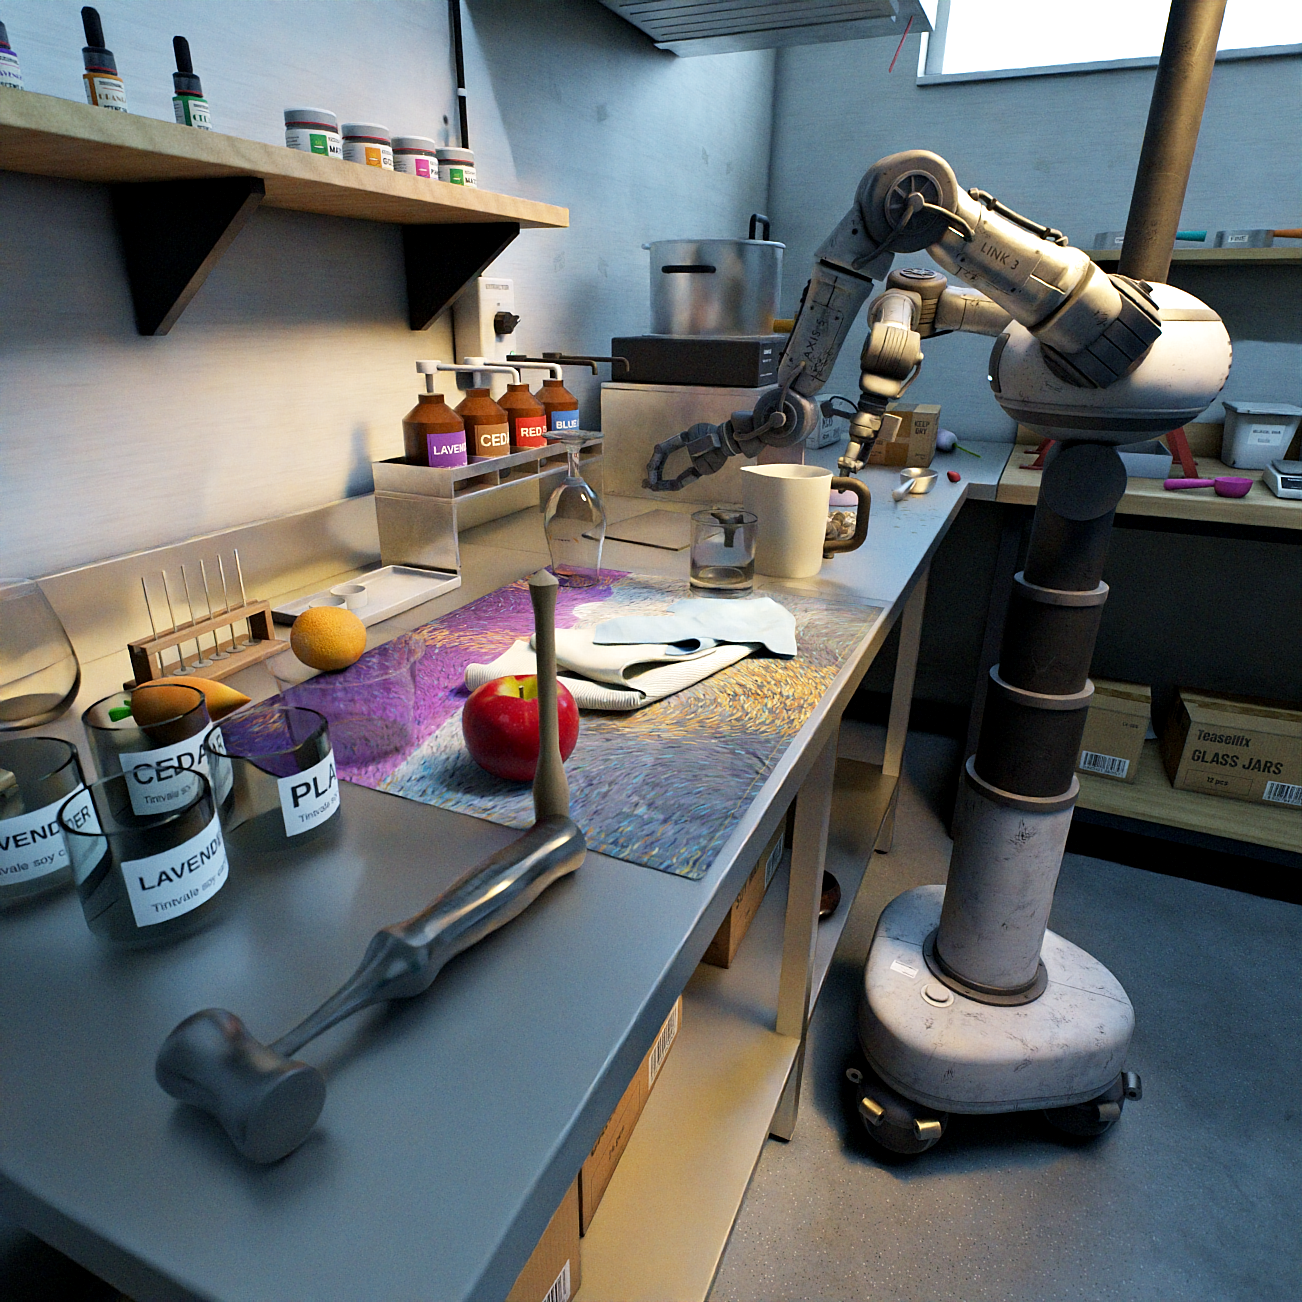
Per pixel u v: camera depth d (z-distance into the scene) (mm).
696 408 1490
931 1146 1356
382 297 1111
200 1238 315
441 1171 340
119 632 841
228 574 946
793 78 2254
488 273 1303
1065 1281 1169
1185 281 2060
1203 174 1979
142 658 734
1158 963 1748
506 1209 326
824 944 1462
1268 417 1903
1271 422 1905
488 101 1237
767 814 595
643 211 1723
